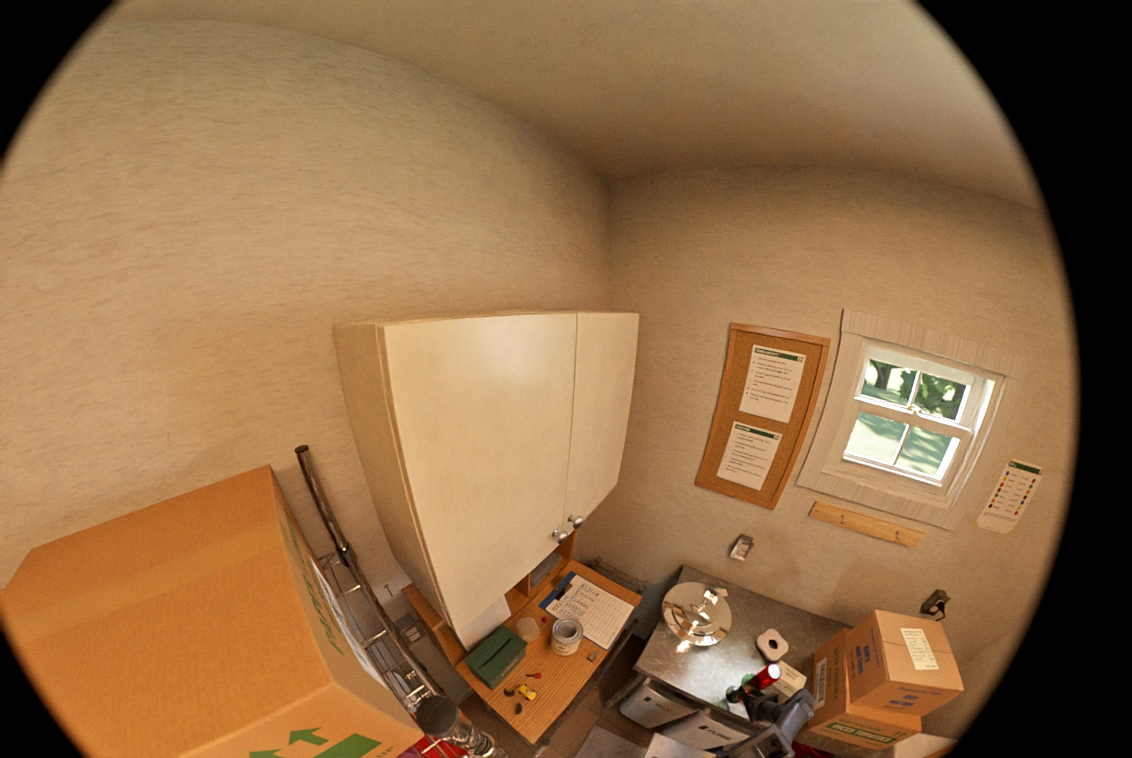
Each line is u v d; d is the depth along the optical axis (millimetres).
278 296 323
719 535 941
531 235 685
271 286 311
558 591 948
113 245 114
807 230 511
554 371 441
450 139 442
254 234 268
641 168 775
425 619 530
